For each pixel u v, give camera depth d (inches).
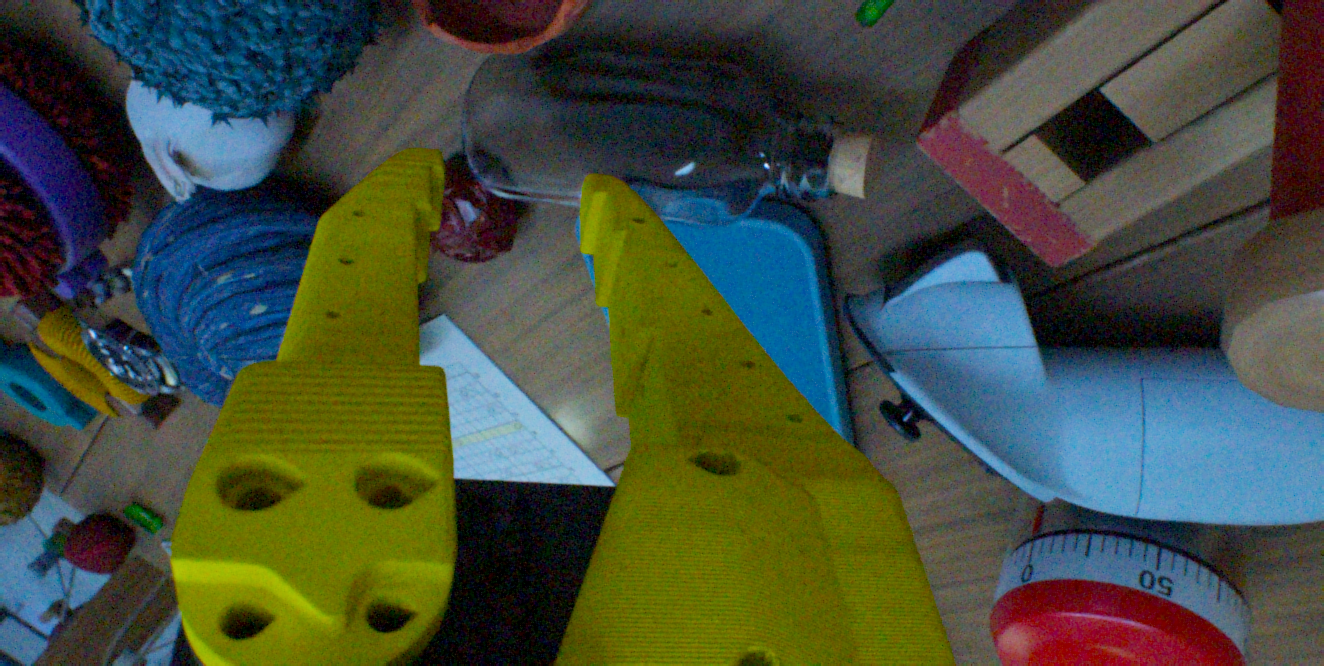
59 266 14.66
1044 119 7.21
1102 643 9.61
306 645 2.74
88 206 13.99
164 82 9.12
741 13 9.15
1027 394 8.92
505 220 11.85
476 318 14.59
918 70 8.82
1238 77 6.43
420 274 5.40
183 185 11.74
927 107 9.04
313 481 2.98
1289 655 12.32
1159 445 8.68
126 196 14.92
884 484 3.93
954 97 7.61
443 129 11.97
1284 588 11.52
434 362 15.91
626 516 3.17
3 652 252.21
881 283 10.78
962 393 8.78
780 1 8.90
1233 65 6.39
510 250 12.30
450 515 3.01
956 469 12.46
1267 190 8.27
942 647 3.45
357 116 12.47
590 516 3.43
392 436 3.19
